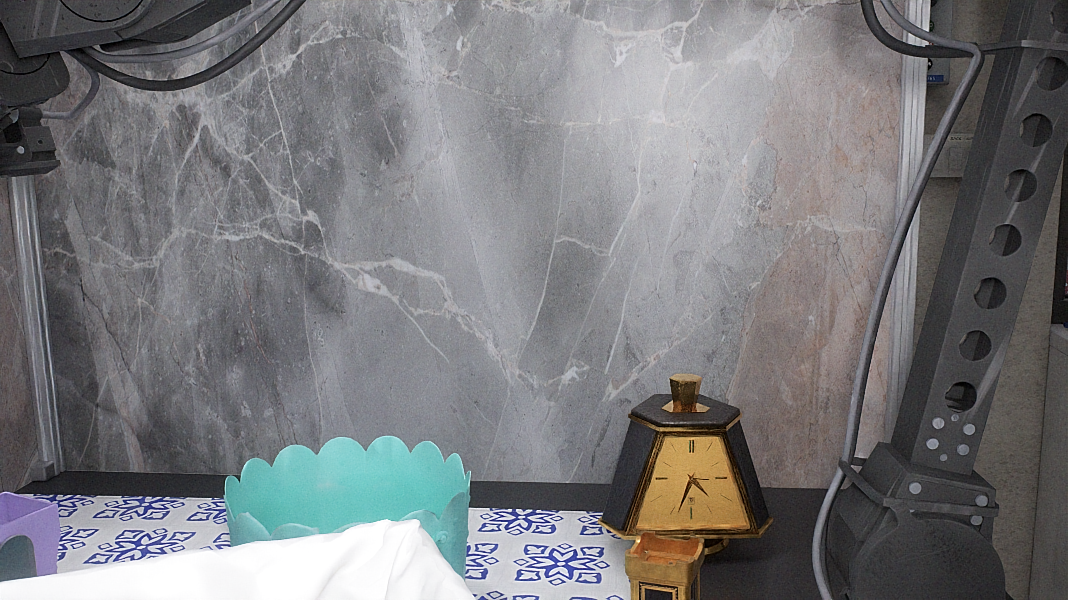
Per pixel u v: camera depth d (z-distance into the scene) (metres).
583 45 0.998
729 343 1.038
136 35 0.466
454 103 1.024
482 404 1.081
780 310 1.025
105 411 1.133
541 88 1.011
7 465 1.076
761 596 0.822
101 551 0.929
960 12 1.980
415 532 0.446
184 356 1.110
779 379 1.039
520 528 0.966
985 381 0.498
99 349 1.120
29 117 0.565
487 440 1.088
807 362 1.032
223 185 1.068
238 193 1.067
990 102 0.495
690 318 1.037
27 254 1.087
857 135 0.985
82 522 0.998
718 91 0.992
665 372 1.051
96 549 0.934
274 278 1.081
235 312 1.093
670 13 0.983
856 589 0.494
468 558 0.902
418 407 1.089
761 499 0.905
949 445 0.505
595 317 1.049
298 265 1.075
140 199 1.081
